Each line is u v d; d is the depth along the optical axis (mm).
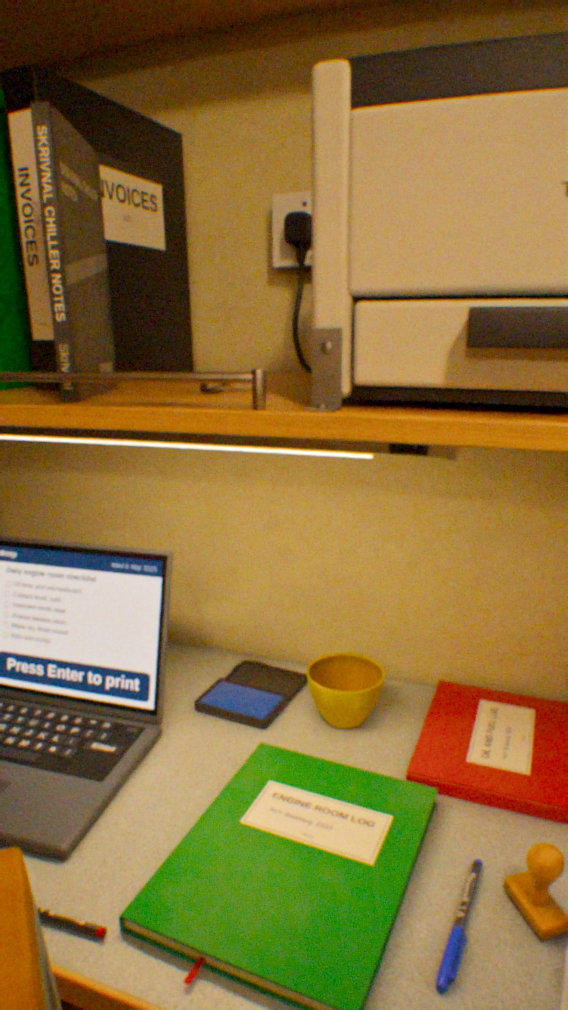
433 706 828
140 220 714
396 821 633
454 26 648
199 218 818
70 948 521
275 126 748
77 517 1054
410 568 874
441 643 894
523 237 372
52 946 522
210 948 499
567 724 782
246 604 990
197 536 981
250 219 796
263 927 518
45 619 844
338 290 421
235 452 911
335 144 392
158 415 470
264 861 586
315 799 666
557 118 345
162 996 481
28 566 849
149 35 737
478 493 807
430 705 831
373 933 510
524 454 772
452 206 380
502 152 361
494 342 372
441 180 378
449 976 483
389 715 847
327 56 702
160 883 563
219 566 985
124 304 708
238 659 1000
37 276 610
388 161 384
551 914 525
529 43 339
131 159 684
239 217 800
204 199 808
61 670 839
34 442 1035
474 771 703
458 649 888
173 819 669
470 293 396
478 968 498
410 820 633
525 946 515
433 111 366
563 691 852
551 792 665
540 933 515
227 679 913
